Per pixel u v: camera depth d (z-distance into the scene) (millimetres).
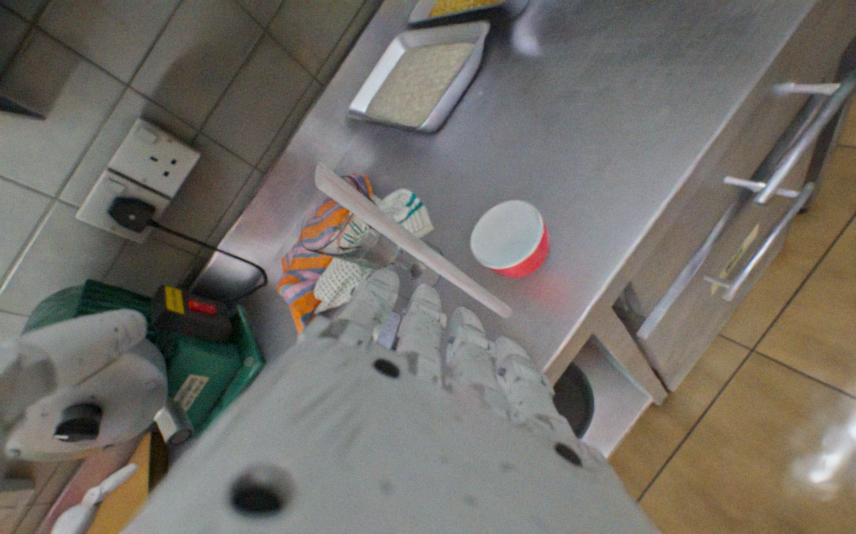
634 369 590
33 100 463
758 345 873
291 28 588
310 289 509
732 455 827
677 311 528
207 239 655
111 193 514
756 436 815
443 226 455
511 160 427
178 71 531
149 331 509
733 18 326
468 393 76
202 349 560
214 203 636
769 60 293
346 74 651
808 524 723
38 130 477
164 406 497
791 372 820
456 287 403
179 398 560
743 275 497
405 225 496
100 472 714
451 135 520
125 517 630
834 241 862
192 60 535
